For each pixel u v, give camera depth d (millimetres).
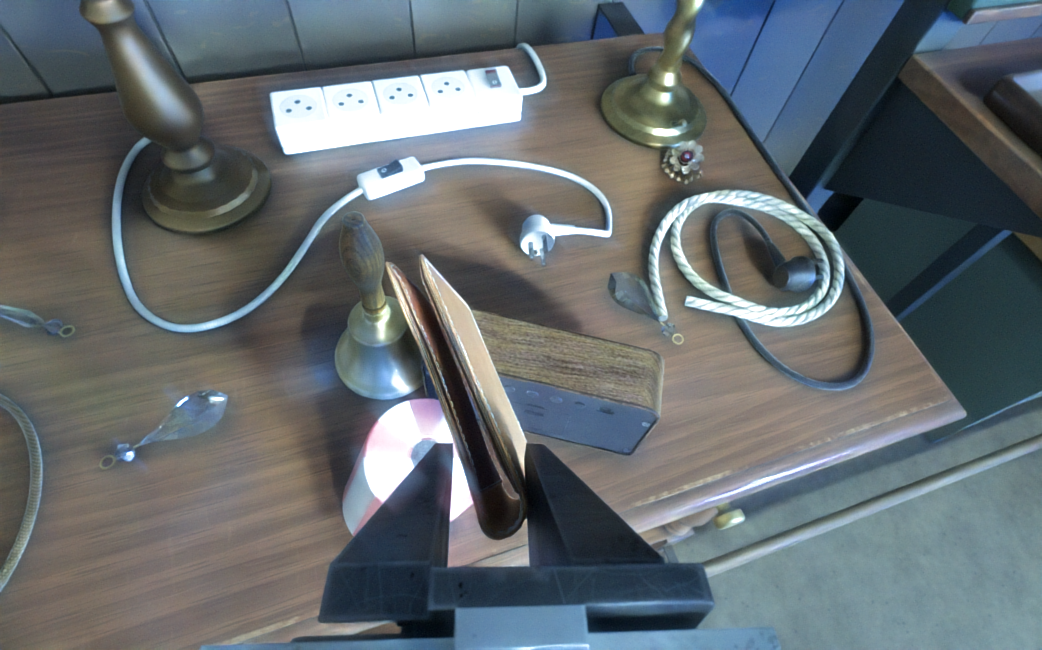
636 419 363
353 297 473
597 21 826
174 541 363
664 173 590
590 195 562
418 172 535
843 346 495
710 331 490
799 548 1188
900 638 1115
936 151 514
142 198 496
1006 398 1150
